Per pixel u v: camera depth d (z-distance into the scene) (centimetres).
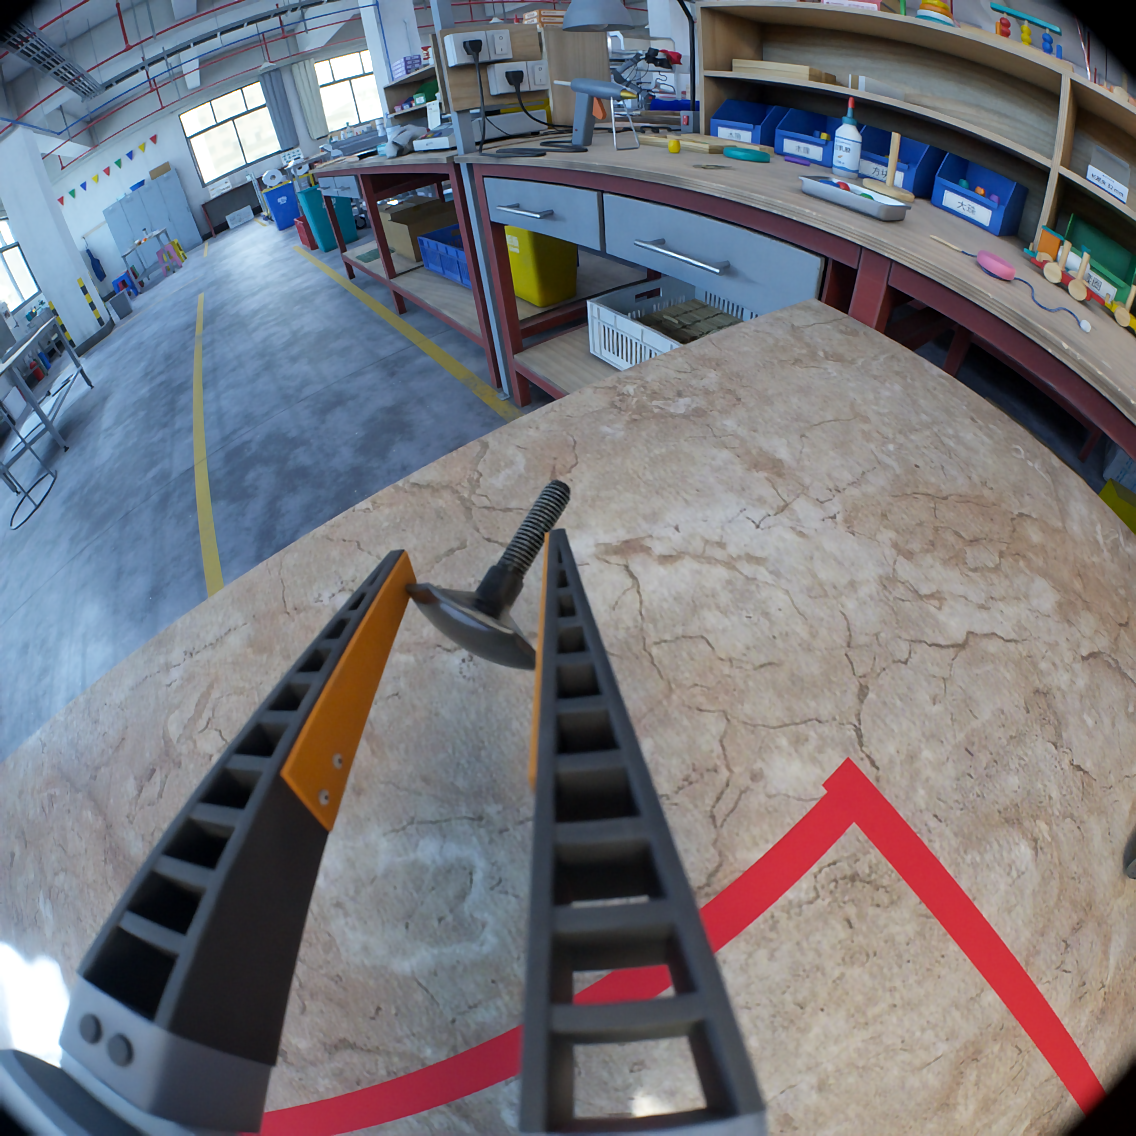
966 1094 6.1
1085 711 14.8
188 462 160.7
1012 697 16.6
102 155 402.2
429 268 188.6
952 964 10.6
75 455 196.3
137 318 373.8
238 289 311.4
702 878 15.3
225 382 198.1
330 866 16.5
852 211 41.7
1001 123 38.1
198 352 236.6
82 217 461.0
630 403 31.3
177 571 125.7
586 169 62.7
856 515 24.1
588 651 7.7
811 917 13.6
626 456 28.3
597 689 7.6
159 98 359.0
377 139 295.6
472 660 21.6
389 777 18.7
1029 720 15.7
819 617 20.9
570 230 79.7
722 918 14.2
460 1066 11.5
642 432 29.5
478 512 26.8
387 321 204.3
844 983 11.6
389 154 115.0
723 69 71.5
